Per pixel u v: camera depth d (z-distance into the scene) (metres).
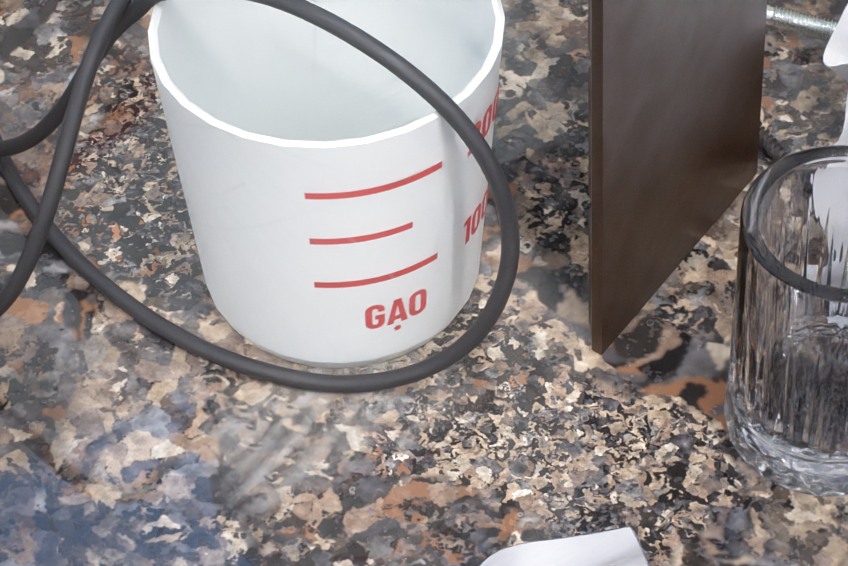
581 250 0.612
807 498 0.559
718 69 0.579
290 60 0.602
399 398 0.582
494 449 0.571
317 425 0.577
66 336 0.597
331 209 0.541
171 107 0.544
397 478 0.566
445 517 0.558
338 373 0.587
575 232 0.616
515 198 0.624
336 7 0.594
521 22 0.669
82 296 0.606
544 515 0.558
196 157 0.547
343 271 0.558
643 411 0.577
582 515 0.557
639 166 0.562
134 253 0.615
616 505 0.559
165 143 0.641
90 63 0.552
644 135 0.557
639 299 0.594
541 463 0.567
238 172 0.539
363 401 0.581
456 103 0.533
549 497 0.561
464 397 0.581
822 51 0.658
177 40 0.569
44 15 0.676
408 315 0.577
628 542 0.548
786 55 0.658
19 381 0.588
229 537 0.556
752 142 0.616
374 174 0.535
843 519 0.554
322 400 0.582
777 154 0.627
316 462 0.569
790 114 0.642
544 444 0.571
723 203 0.616
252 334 0.586
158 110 0.649
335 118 0.617
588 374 0.585
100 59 0.554
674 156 0.577
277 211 0.544
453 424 0.576
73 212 0.625
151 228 0.621
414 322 0.580
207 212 0.561
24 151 0.641
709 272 0.606
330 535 0.555
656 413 0.576
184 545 0.554
